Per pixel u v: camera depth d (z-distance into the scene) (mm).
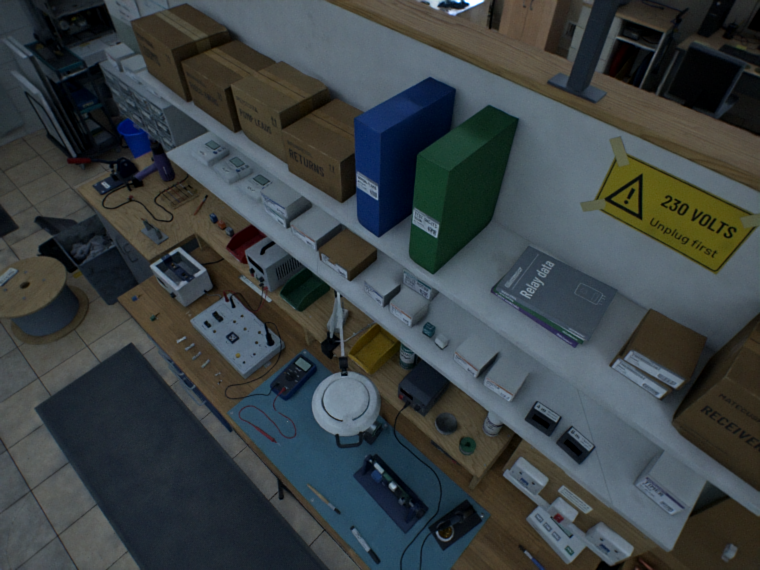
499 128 953
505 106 1002
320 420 1233
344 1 1128
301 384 1823
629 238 977
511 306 1044
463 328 1390
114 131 3911
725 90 3605
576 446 1161
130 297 2085
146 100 1986
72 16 3675
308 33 1297
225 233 2110
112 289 3028
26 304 2738
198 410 2679
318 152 1166
